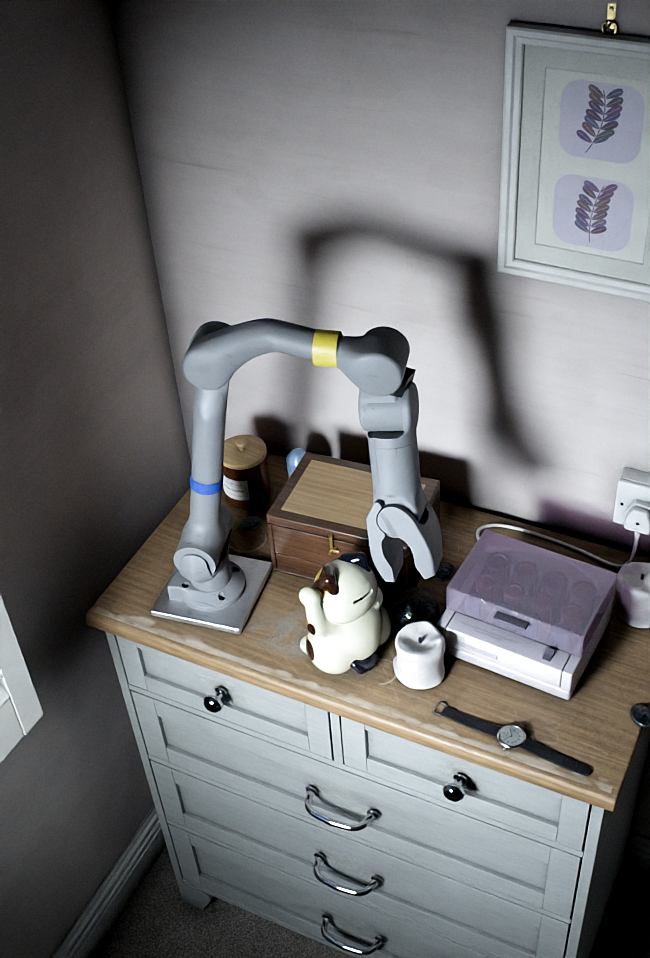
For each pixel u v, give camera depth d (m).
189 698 1.881
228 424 2.125
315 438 2.046
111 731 2.222
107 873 2.355
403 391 1.492
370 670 1.700
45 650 1.943
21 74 1.534
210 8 1.597
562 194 1.533
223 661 1.740
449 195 1.618
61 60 1.599
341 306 1.831
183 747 2.014
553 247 1.588
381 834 1.884
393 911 2.038
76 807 2.171
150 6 1.637
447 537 1.910
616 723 1.614
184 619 1.793
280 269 1.839
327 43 1.552
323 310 1.853
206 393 1.568
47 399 1.773
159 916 2.417
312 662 1.708
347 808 1.895
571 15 1.384
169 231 1.892
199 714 1.901
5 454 1.713
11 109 1.534
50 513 1.857
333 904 2.126
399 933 2.100
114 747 2.249
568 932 1.836
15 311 1.651
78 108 1.661
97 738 2.179
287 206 1.754
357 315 1.828
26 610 1.863
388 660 1.723
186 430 2.188
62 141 1.648
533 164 1.522
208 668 1.757
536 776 1.564
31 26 1.526
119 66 1.722
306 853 2.061
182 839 2.238
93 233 1.772
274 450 2.113
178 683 1.882
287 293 1.864
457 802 1.723
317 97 1.612
